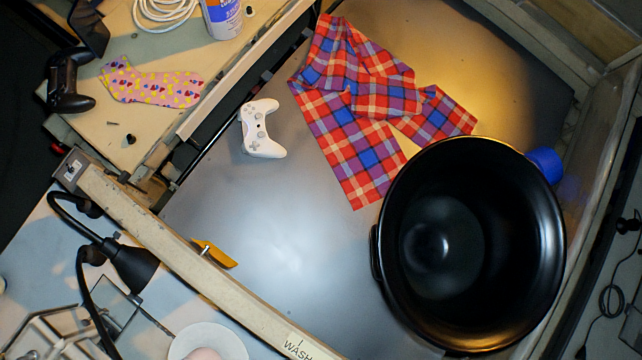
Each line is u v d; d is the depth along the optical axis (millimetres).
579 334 899
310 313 798
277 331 512
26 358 439
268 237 823
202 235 808
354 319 805
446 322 521
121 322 727
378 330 805
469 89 956
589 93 946
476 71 971
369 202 859
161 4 736
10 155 1554
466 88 955
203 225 813
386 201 521
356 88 911
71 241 751
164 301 751
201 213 817
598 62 911
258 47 761
